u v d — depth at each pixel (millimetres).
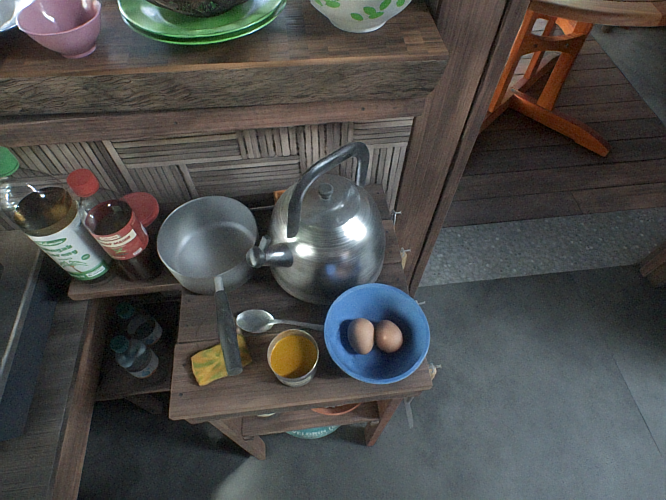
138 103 585
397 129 745
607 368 1367
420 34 550
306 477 1195
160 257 657
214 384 628
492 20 593
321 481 1189
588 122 2015
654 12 1162
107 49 530
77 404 760
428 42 541
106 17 571
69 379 740
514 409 1297
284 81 549
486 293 1514
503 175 1827
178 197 828
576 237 1649
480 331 1435
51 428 696
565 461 1219
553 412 1292
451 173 856
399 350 648
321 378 634
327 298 680
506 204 1739
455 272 1561
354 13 496
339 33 551
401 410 1294
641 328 1443
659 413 1292
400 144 778
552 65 2238
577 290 1522
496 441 1247
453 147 799
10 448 680
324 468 1207
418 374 637
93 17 486
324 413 838
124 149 711
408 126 742
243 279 697
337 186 632
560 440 1249
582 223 1686
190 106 609
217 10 514
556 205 1737
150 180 780
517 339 1420
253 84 549
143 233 651
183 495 1170
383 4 485
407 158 810
